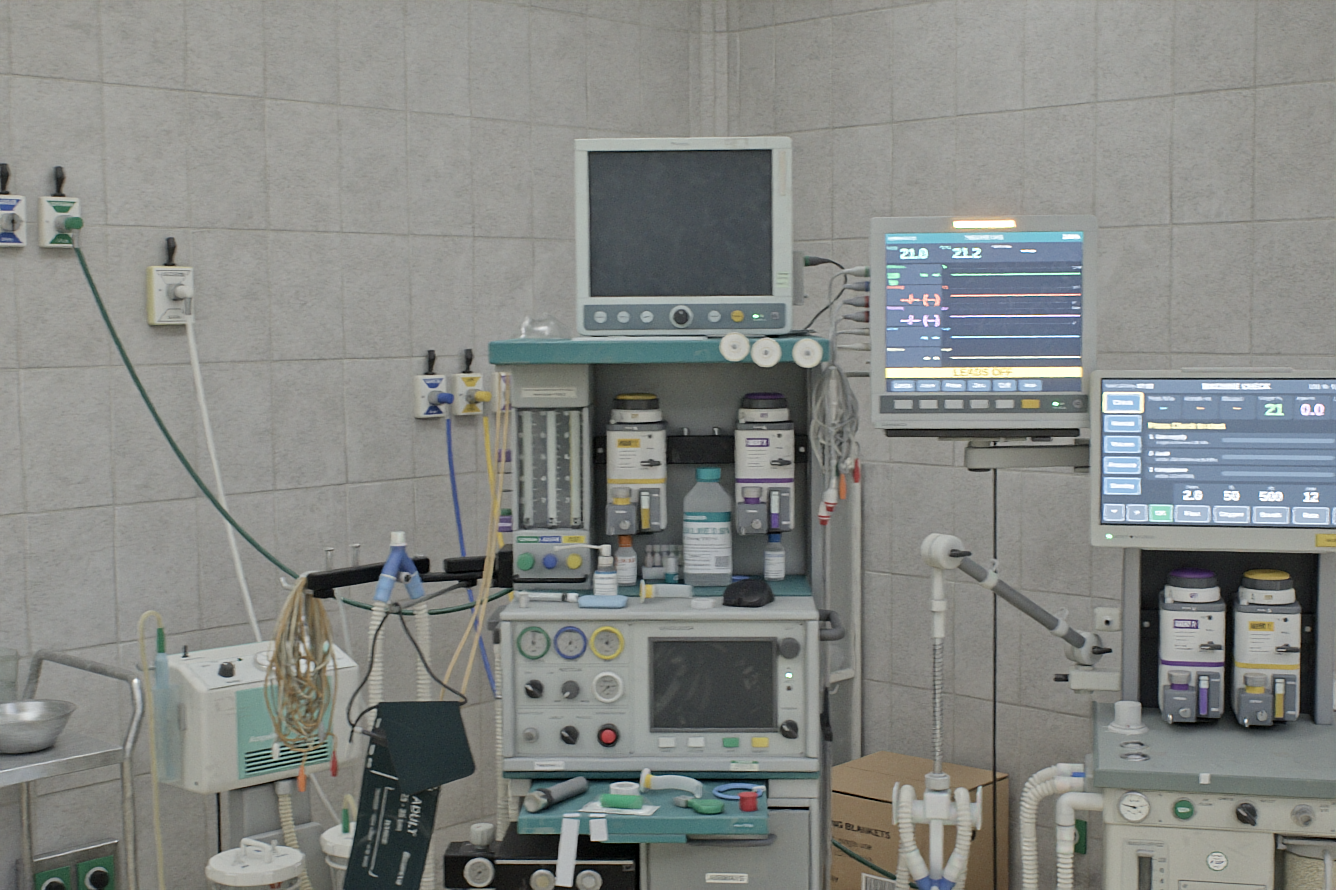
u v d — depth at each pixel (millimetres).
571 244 4805
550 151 4735
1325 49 3924
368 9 4296
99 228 3823
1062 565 4462
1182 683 3086
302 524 4229
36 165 3715
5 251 3676
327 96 4223
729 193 3232
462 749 2975
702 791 3038
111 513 3874
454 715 2988
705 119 5135
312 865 3565
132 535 3912
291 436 4195
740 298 3240
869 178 4806
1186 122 4162
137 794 3950
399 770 3005
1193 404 3065
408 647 4472
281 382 4168
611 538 3455
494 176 4601
